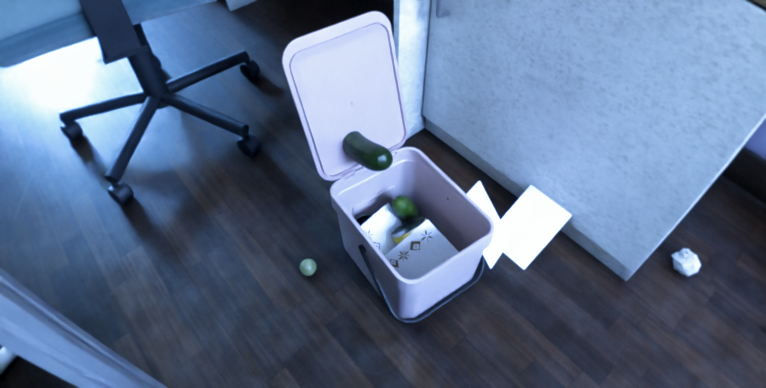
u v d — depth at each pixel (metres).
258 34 1.450
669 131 0.636
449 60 0.932
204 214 1.003
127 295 0.878
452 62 0.928
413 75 0.999
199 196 1.035
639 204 0.749
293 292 0.886
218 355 0.807
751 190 1.032
